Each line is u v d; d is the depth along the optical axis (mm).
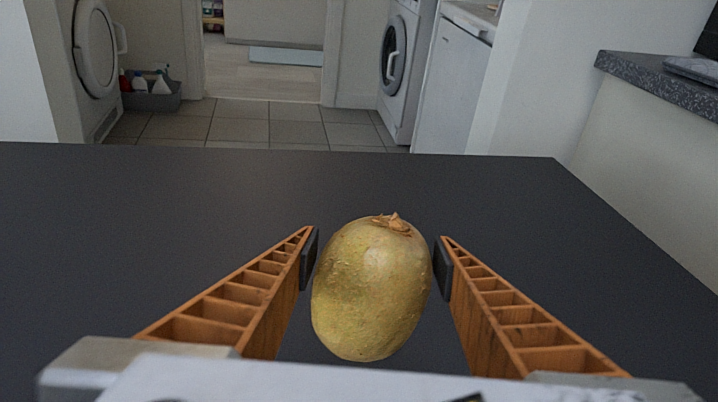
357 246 150
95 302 308
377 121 2979
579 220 484
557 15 977
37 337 280
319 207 443
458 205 480
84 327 290
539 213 486
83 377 65
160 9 2621
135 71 2574
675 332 353
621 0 985
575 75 1061
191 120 2631
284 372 54
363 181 499
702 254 809
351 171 516
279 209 432
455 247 161
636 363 321
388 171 527
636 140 953
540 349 88
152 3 2598
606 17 999
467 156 591
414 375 55
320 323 156
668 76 842
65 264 336
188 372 53
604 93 1044
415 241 159
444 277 147
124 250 356
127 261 346
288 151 540
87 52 1931
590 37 1017
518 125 1105
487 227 450
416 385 53
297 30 4209
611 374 81
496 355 93
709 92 769
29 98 878
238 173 481
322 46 4352
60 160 459
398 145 2689
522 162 596
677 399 69
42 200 399
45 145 481
